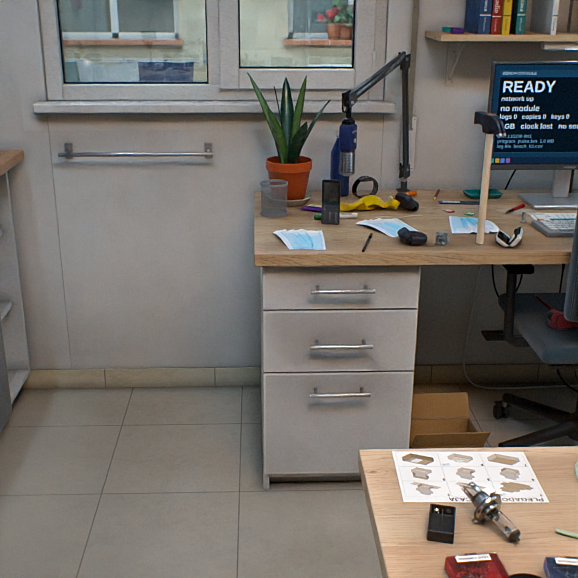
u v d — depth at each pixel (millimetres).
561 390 3011
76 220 2802
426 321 2978
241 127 2710
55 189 2762
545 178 2806
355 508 2324
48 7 2583
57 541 2181
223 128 2710
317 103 2638
